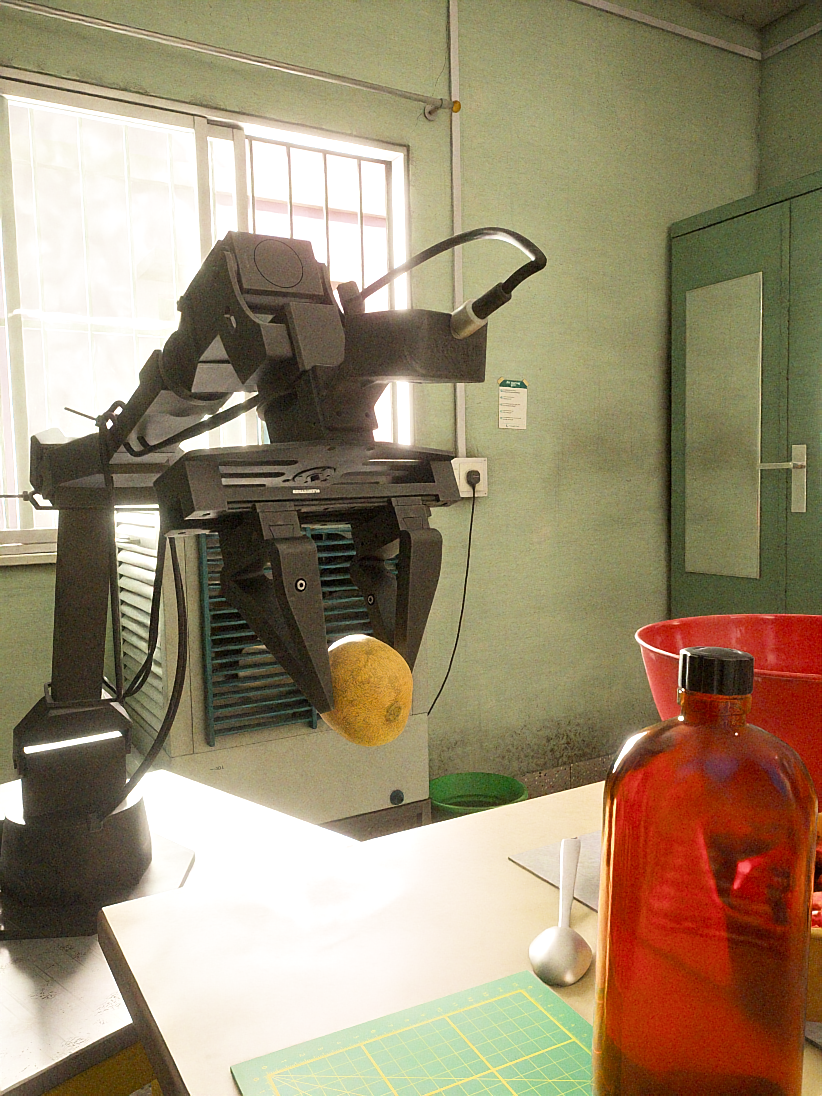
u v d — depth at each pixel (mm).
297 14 2297
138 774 762
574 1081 426
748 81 3153
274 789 1788
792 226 2568
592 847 696
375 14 2409
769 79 3151
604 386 2898
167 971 537
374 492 416
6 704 2041
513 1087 423
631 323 2940
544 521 2805
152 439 586
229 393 532
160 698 1747
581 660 2916
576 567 2882
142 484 653
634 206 2919
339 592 1895
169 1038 472
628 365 2945
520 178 2682
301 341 394
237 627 2191
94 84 2072
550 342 2776
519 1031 466
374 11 2407
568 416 2829
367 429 399
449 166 2554
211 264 438
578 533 2879
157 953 558
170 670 1667
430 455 436
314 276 437
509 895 623
